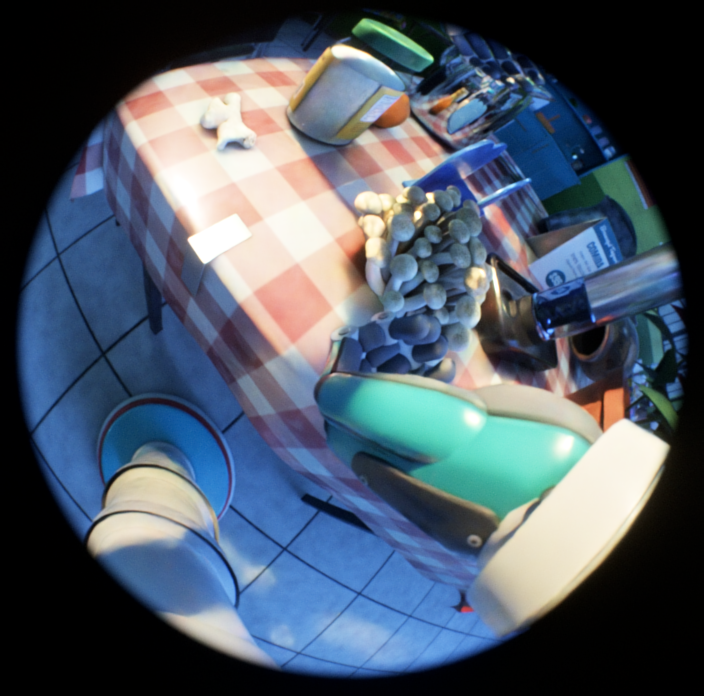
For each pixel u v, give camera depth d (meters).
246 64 0.196
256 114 0.189
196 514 0.238
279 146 0.194
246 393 0.243
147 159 0.135
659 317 0.221
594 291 0.208
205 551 0.167
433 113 0.306
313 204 0.198
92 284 0.644
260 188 0.177
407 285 0.177
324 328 0.181
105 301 0.667
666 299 0.147
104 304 0.664
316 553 0.845
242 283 0.159
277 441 0.258
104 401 0.617
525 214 0.483
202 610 0.081
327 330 0.182
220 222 0.156
